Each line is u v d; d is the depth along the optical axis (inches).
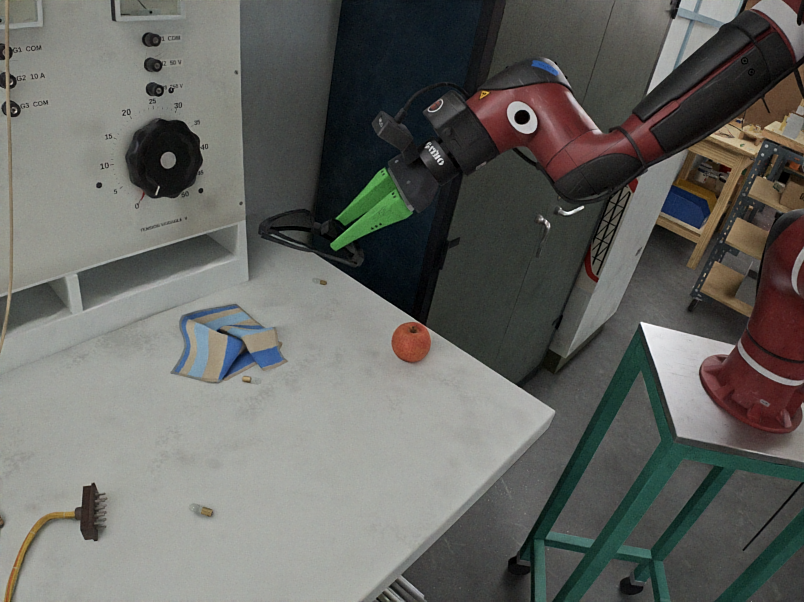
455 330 59.02
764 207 203.72
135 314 34.23
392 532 25.98
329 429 30.56
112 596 20.62
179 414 29.24
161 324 34.83
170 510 24.50
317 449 29.25
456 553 64.98
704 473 83.21
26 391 28.05
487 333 66.99
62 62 25.53
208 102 32.89
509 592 61.80
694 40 130.58
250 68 43.11
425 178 28.42
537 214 60.96
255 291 39.70
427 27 40.73
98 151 28.76
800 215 30.79
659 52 66.95
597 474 79.50
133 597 20.81
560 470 78.96
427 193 28.44
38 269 28.38
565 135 26.60
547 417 34.64
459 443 31.52
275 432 29.63
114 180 30.09
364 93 46.68
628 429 88.77
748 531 74.64
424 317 51.92
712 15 133.26
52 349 30.55
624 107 66.31
